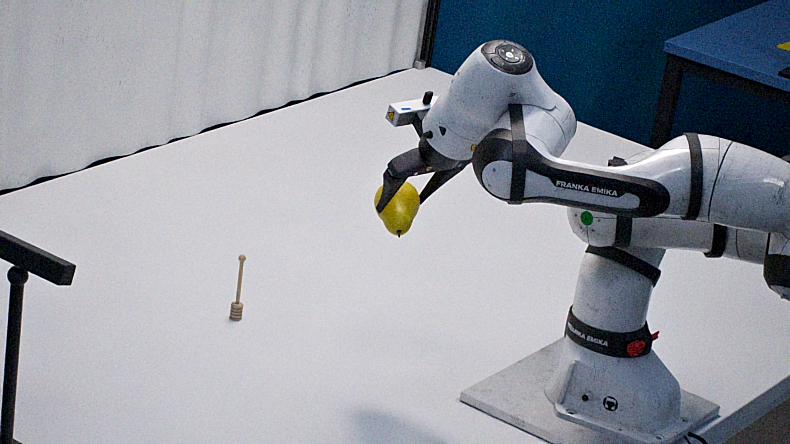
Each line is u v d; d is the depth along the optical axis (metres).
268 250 3.462
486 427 2.987
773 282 2.676
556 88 5.210
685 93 5.876
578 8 5.159
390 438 2.919
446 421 2.988
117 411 2.886
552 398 3.048
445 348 3.209
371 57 4.327
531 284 3.478
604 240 2.861
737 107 6.228
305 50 4.126
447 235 3.624
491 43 2.705
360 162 3.894
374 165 3.889
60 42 3.534
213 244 3.455
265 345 3.135
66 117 3.605
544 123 2.688
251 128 3.983
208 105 3.932
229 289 3.301
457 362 3.169
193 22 3.801
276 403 2.970
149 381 2.980
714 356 3.312
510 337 3.276
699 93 5.958
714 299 3.522
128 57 3.689
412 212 2.906
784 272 2.657
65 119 3.605
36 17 3.454
